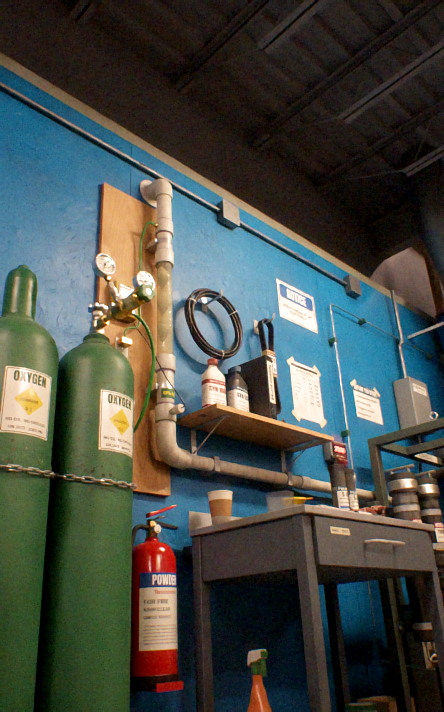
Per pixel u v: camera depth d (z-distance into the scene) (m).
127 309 1.746
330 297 3.278
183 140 3.056
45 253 2.010
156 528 1.799
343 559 1.677
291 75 3.225
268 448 2.488
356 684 2.388
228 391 2.243
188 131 3.111
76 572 1.457
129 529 1.590
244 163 3.435
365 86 3.330
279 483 2.366
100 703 1.361
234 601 2.087
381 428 3.196
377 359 3.423
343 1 2.832
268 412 2.239
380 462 2.803
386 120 3.562
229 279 2.685
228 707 1.923
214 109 3.425
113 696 1.387
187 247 2.551
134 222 2.340
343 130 3.566
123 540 1.549
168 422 1.993
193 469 2.156
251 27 2.972
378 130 3.580
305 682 2.197
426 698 2.369
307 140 3.677
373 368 3.354
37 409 1.495
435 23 3.001
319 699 1.456
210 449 2.249
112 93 2.807
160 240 2.297
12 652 1.263
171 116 3.046
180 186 2.621
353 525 1.764
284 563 1.644
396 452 2.957
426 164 3.431
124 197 2.347
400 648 2.123
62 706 1.341
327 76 3.212
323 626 2.364
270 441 2.420
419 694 2.392
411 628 2.155
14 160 2.048
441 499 3.407
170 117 3.037
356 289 3.435
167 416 1.998
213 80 3.232
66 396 1.659
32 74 2.260
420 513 2.401
